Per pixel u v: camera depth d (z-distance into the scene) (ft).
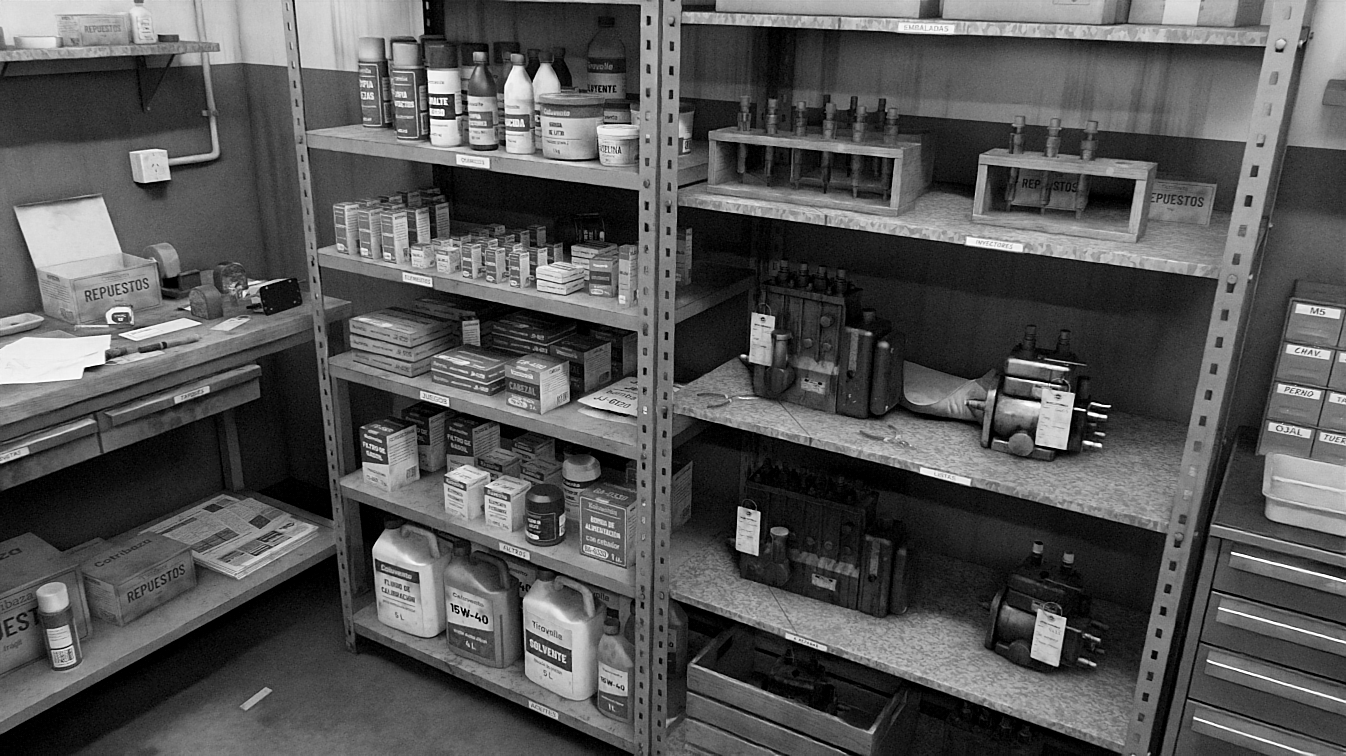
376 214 7.797
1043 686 6.238
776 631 6.784
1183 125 6.104
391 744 8.192
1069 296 6.713
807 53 7.154
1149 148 6.231
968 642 6.646
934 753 7.724
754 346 6.751
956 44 6.632
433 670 9.082
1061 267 6.688
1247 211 4.714
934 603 7.063
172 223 9.794
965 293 7.059
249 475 11.112
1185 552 5.284
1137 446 6.199
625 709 7.901
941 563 7.558
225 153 10.124
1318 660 5.158
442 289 7.461
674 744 7.763
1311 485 5.556
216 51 9.097
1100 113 6.315
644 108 6.175
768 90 7.287
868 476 7.839
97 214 9.064
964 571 7.460
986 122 6.673
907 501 7.730
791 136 6.056
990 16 5.269
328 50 9.459
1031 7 5.147
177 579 8.847
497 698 8.744
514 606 8.496
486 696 8.765
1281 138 5.854
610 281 6.988
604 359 7.968
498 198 8.924
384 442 8.446
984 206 5.640
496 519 8.030
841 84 7.092
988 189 5.642
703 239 7.995
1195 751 5.613
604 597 8.577
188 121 9.730
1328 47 5.641
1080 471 5.860
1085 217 5.857
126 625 8.477
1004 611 6.449
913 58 6.795
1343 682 5.145
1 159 8.415
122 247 9.424
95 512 9.701
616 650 7.792
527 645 8.326
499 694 8.411
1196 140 6.091
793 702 7.099
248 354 8.531
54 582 7.830
